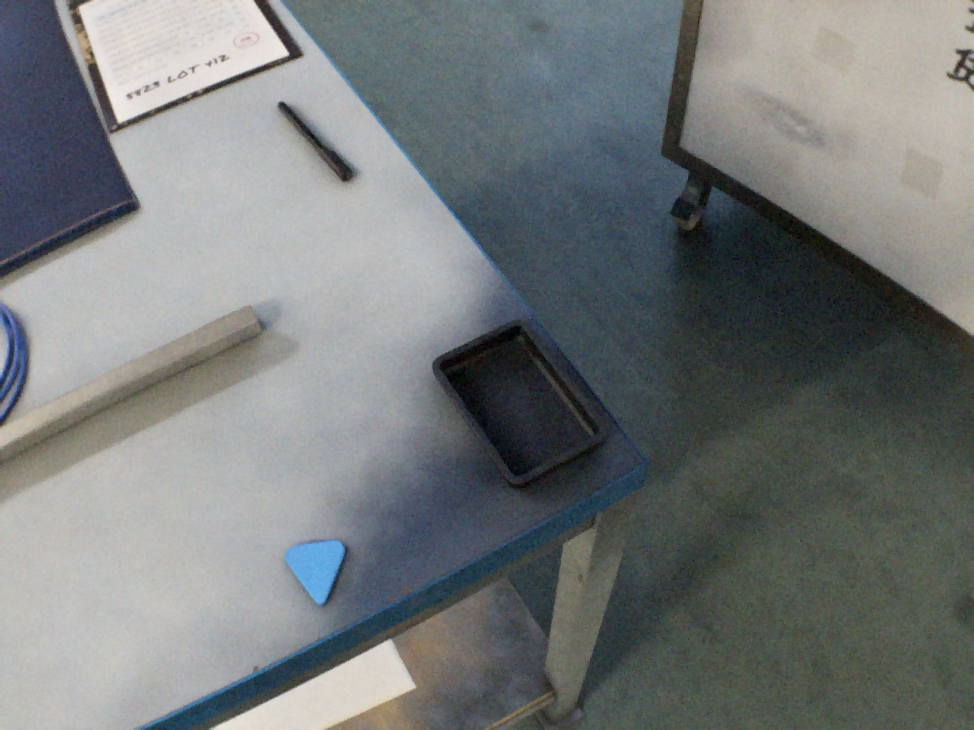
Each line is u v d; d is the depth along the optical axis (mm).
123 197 858
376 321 775
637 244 1897
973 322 1500
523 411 720
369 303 785
